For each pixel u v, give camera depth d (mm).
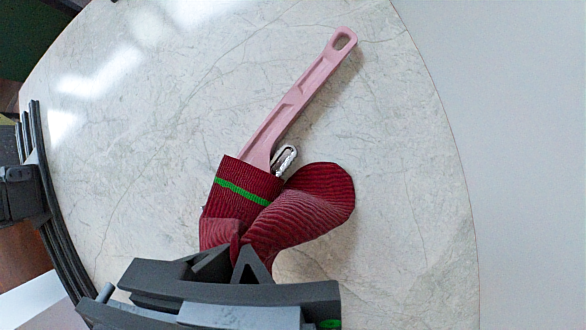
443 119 221
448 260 233
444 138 223
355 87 223
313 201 190
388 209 231
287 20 220
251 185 201
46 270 1227
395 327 243
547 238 107
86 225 253
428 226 231
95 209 249
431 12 161
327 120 227
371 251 235
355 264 237
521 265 143
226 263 104
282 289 59
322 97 225
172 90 231
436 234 231
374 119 225
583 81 56
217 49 225
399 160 227
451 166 225
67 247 242
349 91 224
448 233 231
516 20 83
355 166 229
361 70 222
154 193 241
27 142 230
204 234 160
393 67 220
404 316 241
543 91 87
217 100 230
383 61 220
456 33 146
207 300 56
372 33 218
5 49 333
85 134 241
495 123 147
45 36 448
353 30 218
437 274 235
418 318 241
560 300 88
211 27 223
